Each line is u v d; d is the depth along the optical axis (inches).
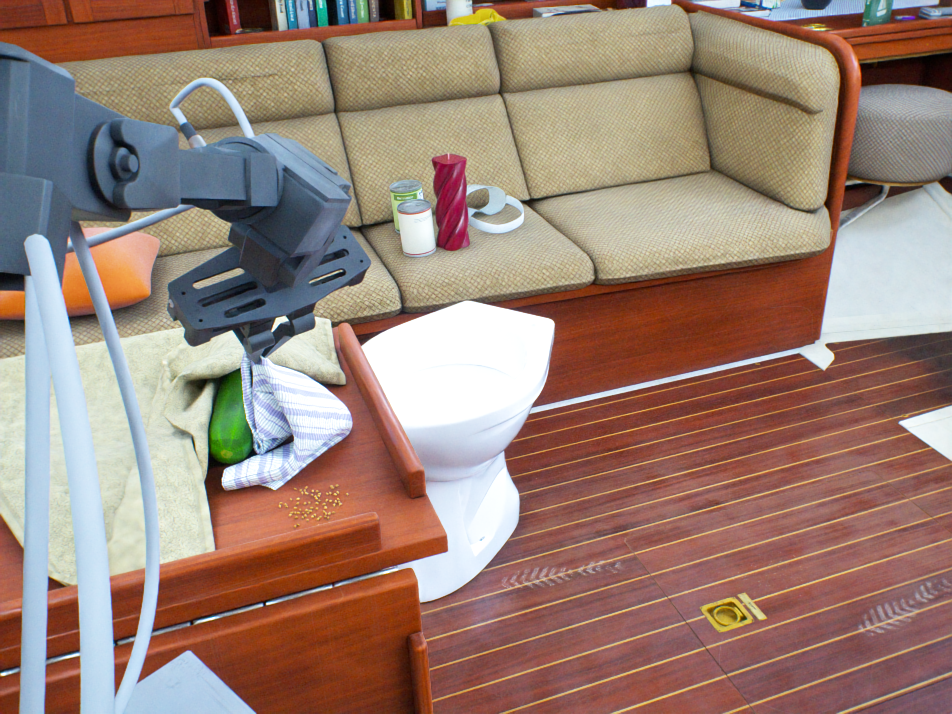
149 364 35.61
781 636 61.05
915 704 55.87
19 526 26.92
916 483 75.04
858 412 84.69
